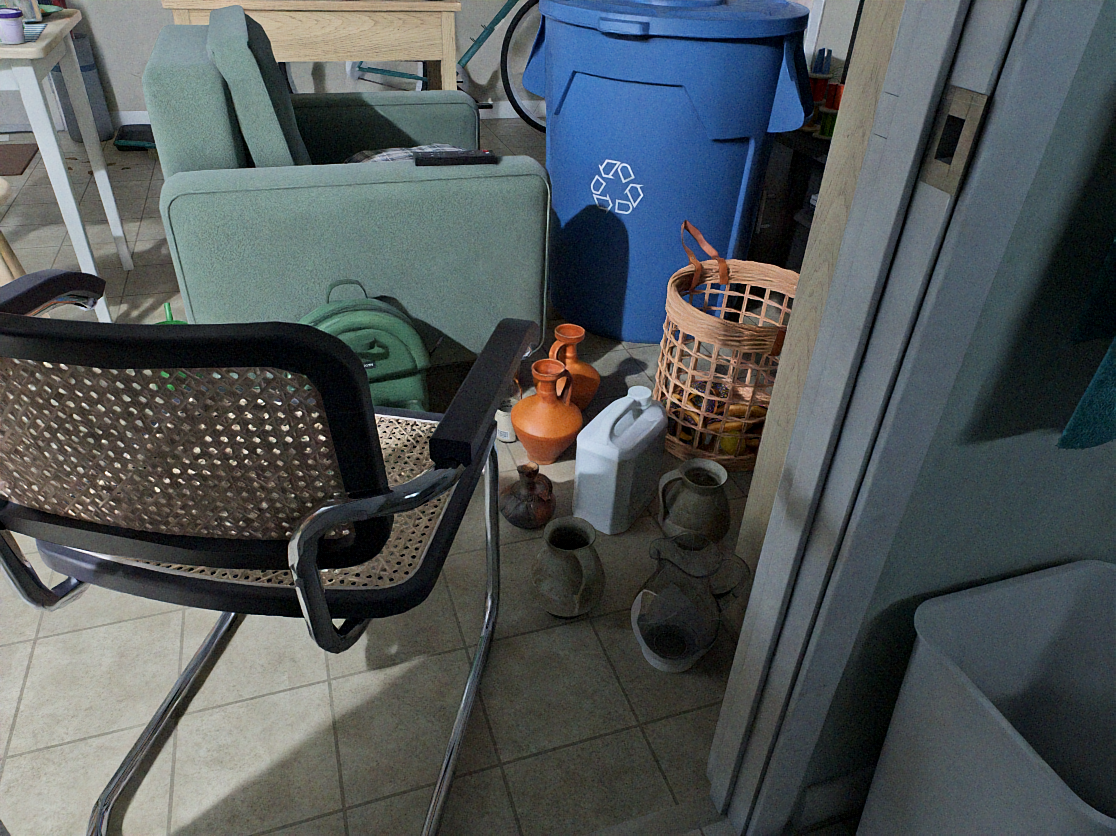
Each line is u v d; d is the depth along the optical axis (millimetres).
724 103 1898
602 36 1850
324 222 1573
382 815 1113
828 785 1091
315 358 559
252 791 1134
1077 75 568
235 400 602
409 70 4130
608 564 1542
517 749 1205
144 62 3742
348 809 1118
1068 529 926
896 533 816
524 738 1221
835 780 1095
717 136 1943
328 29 2185
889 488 748
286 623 1387
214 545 714
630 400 1558
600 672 1329
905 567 858
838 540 790
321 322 1524
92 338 547
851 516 770
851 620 858
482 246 1709
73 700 1244
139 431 630
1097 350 755
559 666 1336
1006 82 541
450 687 1292
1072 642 985
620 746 1217
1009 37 533
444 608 1431
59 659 1306
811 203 2418
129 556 731
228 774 1154
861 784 1112
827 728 1009
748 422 1704
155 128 1517
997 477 819
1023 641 969
